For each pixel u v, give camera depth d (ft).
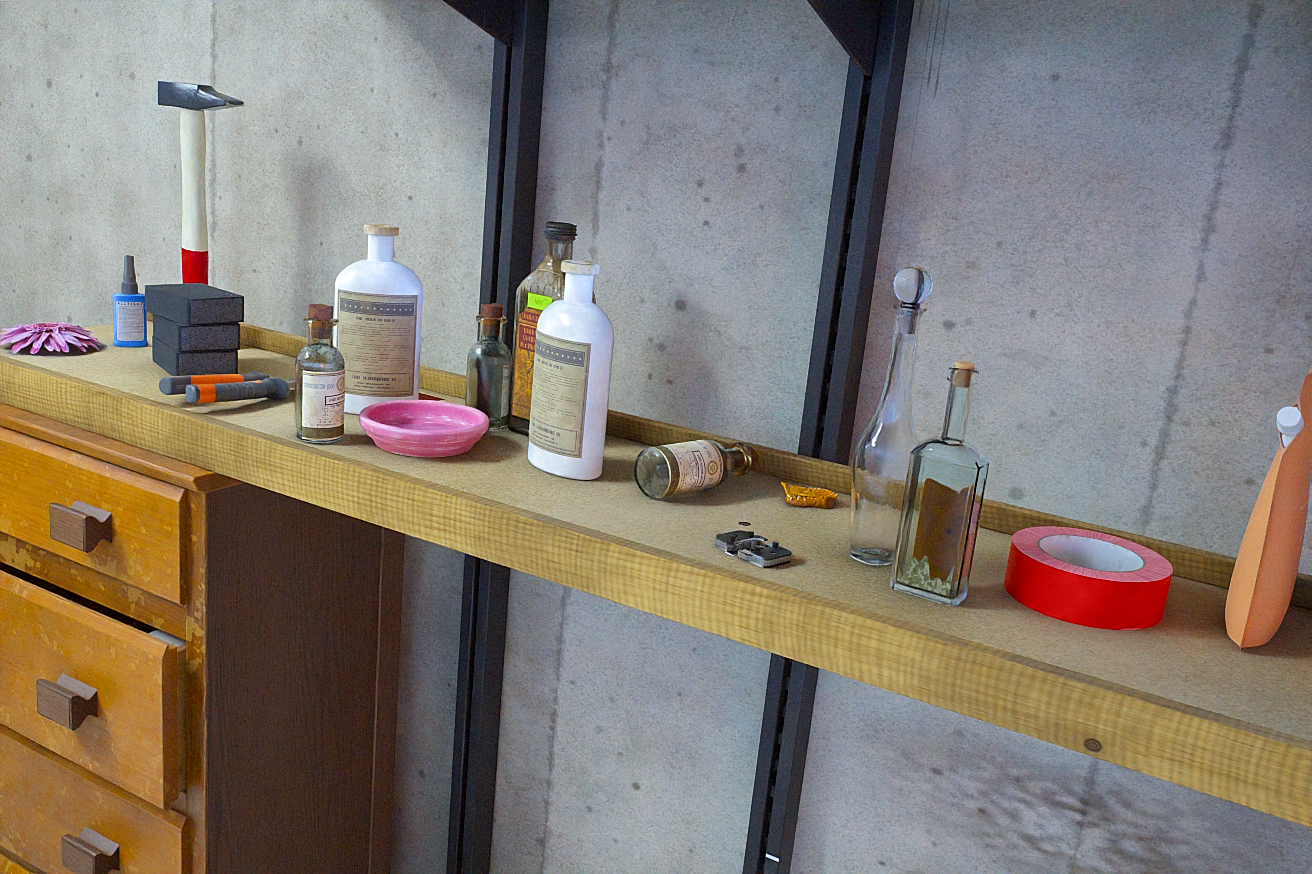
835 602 2.886
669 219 4.138
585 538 3.178
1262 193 3.220
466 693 4.822
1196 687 2.615
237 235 5.219
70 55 5.563
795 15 3.784
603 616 4.586
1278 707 2.556
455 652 5.008
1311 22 3.096
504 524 3.310
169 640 4.215
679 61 4.013
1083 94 3.401
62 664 4.285
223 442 3.835
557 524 3.235
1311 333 3.221
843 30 3.318
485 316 3.997
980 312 3.657
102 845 4.453
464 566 4.704
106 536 4.101
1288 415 2.685
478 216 4.547
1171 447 3.450
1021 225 3.550
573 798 4.824
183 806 4.250
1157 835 3.669
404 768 5.286
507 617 4.830
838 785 4.199
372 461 3.627
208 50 5.108
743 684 4.323
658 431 4.072
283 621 4.339
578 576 3.213
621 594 3.152
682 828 4.576
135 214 5.531
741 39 3.889
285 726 4.466
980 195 3.595
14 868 4.874
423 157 4.629
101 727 4.232
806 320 3.949
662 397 4.280
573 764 4.792
